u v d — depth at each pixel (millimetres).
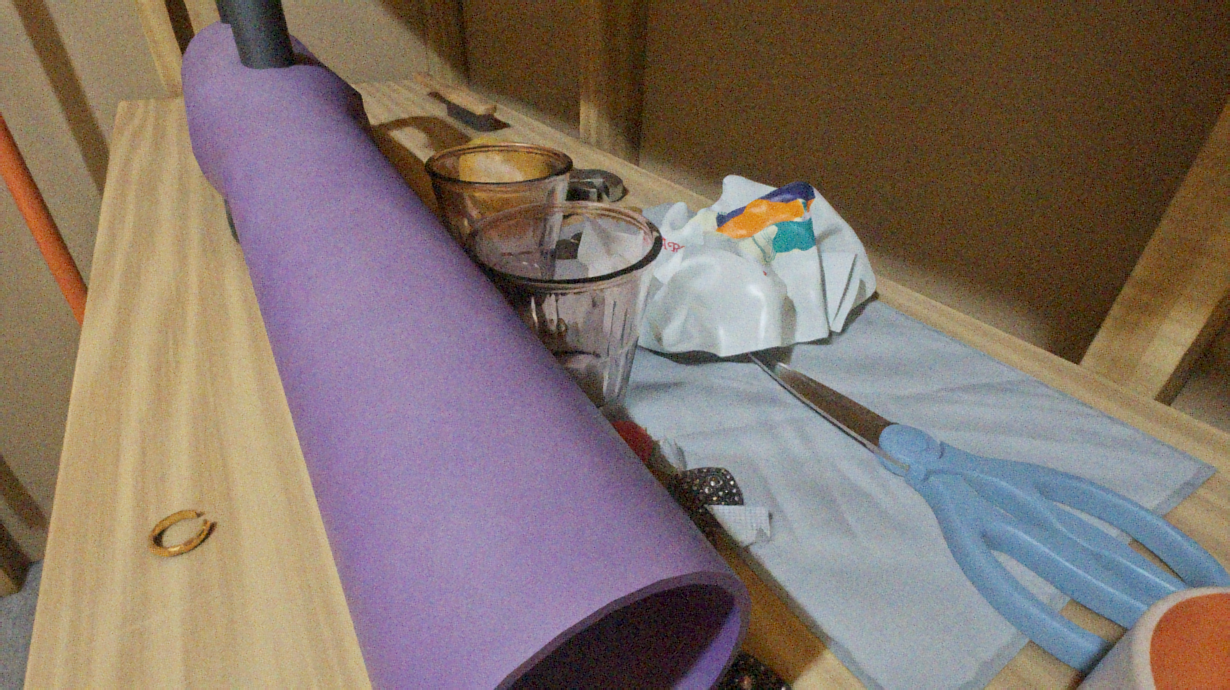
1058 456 287
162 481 262
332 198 233
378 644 111
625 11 674
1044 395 328
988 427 304
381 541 118
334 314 174
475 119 779
